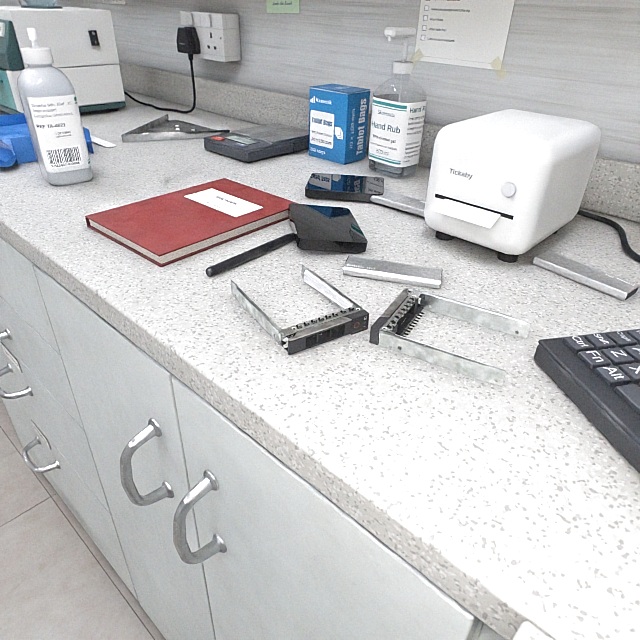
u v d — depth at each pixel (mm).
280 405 345
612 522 275
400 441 321
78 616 1075
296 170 808
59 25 1000
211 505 480
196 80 1166
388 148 769
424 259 546
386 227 618
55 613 1079
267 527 407
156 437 516
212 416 398
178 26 1165
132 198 678
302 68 962
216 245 557
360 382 368
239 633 583
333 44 893
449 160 527
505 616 243
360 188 697
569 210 571
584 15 625
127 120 1079
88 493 918
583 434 331
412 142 760
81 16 1022
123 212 597
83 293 495
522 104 714
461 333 427
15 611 1080
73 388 685
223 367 379
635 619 232
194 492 437
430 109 814
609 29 613
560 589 243
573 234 617
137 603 1101
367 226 619
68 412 767
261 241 573
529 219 499
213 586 583
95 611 1085
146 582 860
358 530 310
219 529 491
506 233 514
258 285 486
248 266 519
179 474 511
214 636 676
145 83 1315
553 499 287
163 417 478
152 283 484
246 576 489
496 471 302
